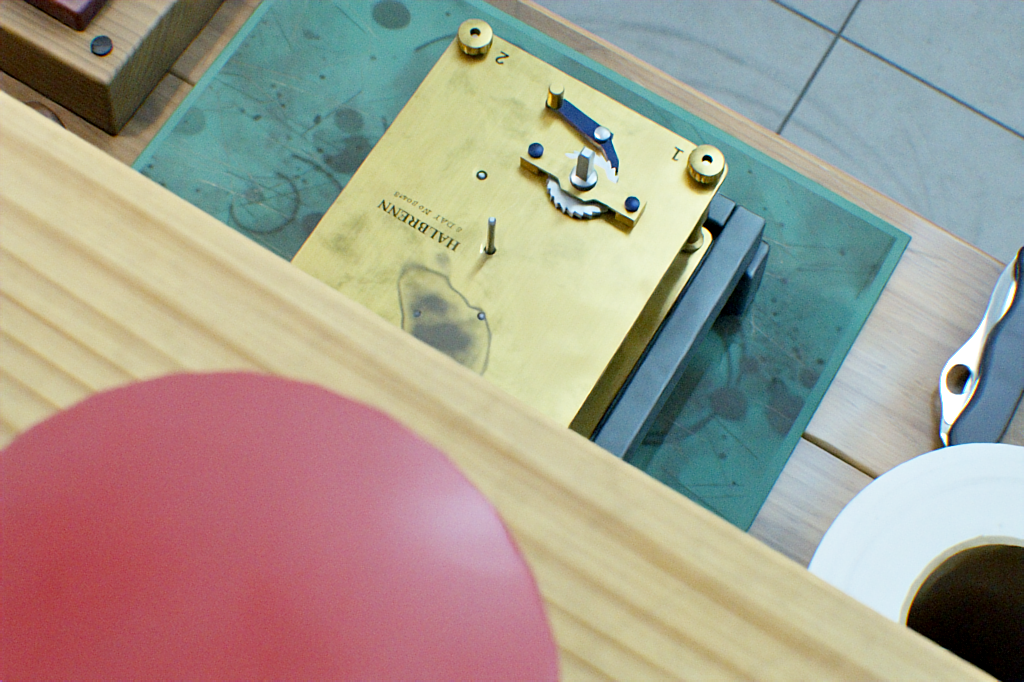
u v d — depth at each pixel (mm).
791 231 893
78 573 230
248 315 371
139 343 367
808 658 346
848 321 874
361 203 769
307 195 891
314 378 366
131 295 372
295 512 235
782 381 860
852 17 2074
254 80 917
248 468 237
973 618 775
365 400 364
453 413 364
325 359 368
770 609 349
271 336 369
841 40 2060
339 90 916
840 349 868
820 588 352
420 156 780
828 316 875
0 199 380
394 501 236
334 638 228
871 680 344
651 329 806
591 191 769
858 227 896
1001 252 1955
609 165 777
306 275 376
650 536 355
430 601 230
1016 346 856
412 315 748
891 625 349
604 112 792
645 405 786
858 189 907
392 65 924
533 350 744
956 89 2040
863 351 870
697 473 839
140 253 376
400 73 922
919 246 895
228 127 905
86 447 237
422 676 226
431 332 745
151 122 907
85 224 378
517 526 355
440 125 786
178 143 900
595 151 784
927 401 861
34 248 375
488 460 360
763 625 348
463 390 366
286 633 228
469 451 361
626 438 780
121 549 232
